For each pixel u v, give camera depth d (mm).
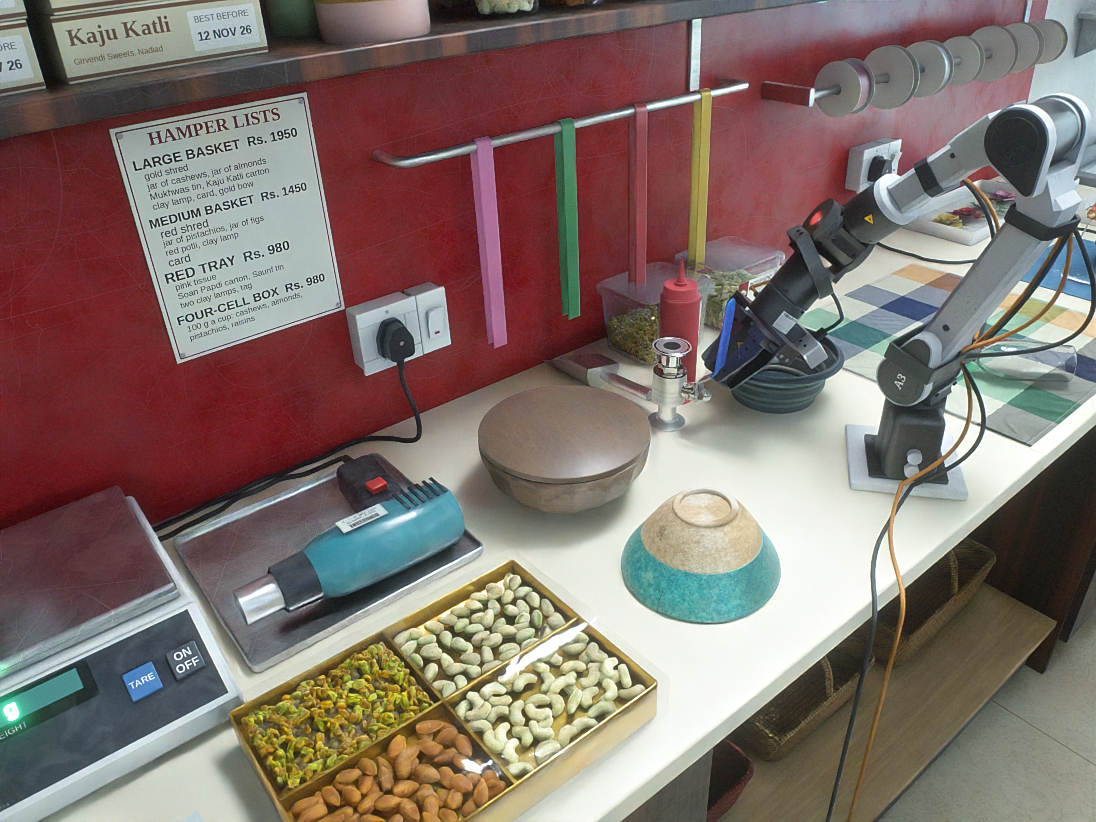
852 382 1198
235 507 1014
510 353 1243
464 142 1057
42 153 773
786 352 962
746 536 826
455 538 896
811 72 1427
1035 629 1710
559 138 1084
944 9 1607
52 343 843
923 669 1640
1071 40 2043
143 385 920
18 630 702
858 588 843
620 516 964
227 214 904
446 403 1204
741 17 1273
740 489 996
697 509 844
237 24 659
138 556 781
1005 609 1763
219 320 944
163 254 877
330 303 1024
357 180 986
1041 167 730
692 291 1085
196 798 672
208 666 726
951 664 1646
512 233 1160
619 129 1208
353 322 1034
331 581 824
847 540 907
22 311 814
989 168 1976
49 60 636
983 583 1834
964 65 1542
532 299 1230
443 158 975
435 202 1064
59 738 663
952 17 1635
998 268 813
